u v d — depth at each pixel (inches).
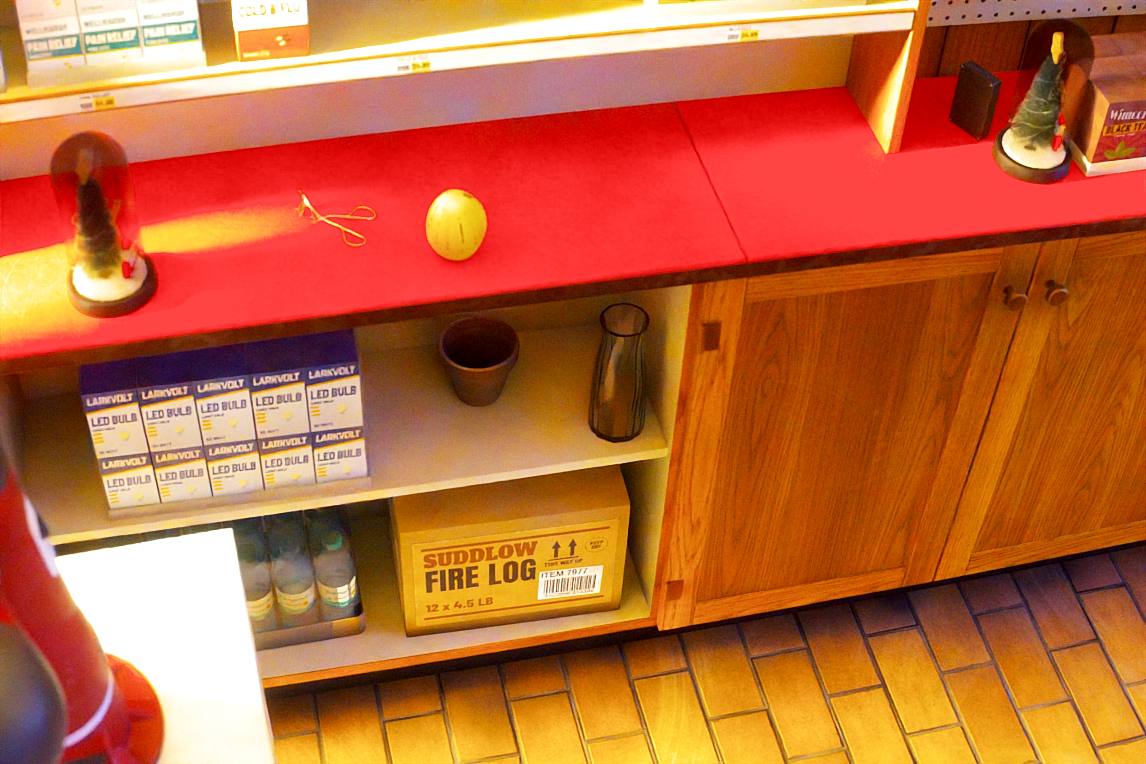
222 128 80.20
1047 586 109.23
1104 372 92.52
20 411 87.58
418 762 97.16
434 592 95.14
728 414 86.87
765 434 88.85
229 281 74.43
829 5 76.98
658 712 100.69
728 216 79.70
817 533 96.84
